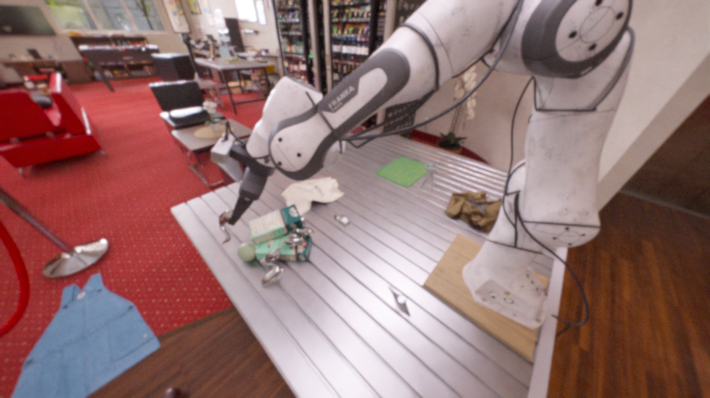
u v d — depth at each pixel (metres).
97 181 2.330
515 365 0.526
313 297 0.649
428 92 0.367
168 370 1.063
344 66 2.889
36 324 1.213
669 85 1.063
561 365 1.113
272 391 1.009
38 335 1.171
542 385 0.499
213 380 1.036
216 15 6.106
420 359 0.532
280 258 0.740
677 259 1.668
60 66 5.891
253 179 0.469
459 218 0.942
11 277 1.433
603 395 1.024
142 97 5.100
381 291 0.669
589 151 0.366
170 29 7.078
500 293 0.599
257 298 0.643
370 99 0.306
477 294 0.638
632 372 1.097
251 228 0.750
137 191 2.204
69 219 1.868
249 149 0.449
